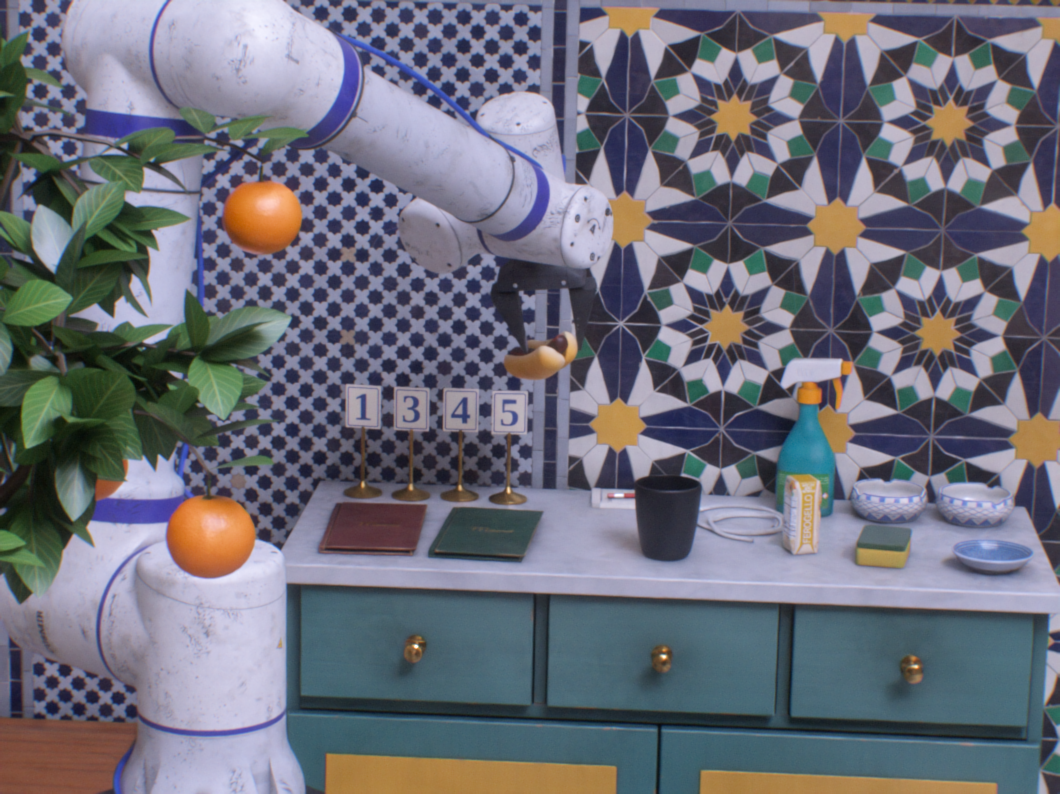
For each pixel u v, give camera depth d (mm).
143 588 2776
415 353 3852
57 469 1975
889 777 3506
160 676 2776
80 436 1980
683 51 3734
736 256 3791
